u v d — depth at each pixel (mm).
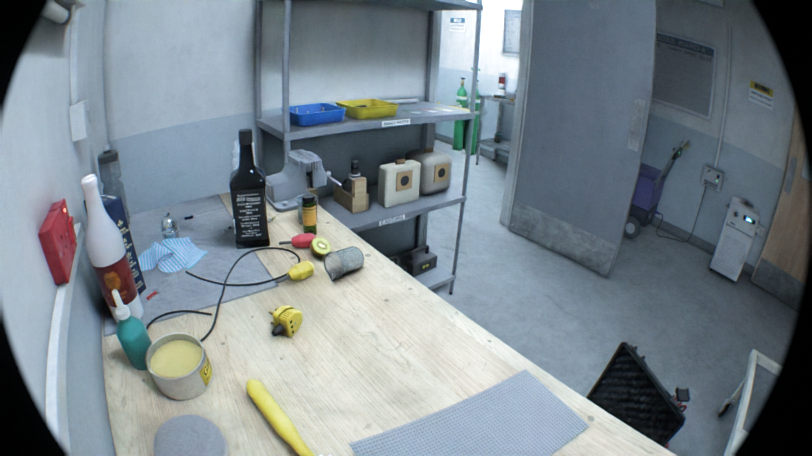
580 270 2478
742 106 2100
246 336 586
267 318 635
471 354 584
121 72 1052
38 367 201
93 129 810
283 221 983
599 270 2408
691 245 2844
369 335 619
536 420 448
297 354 563
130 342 437
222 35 1268
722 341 1621
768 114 1863
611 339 1810
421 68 1934
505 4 3991
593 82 2121
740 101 2105
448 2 1440
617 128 2078
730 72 2107
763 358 1013
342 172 1882
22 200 260
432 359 573
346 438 427
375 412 472
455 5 1494
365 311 676
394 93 1893
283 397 479
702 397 1273
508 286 2305
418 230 2333
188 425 386
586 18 1999
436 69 1981
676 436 1110
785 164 1801
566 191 2506
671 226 3037
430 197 1917
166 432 363
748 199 2241
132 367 463
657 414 912
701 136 2572
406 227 2297
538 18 2281
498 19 4148
